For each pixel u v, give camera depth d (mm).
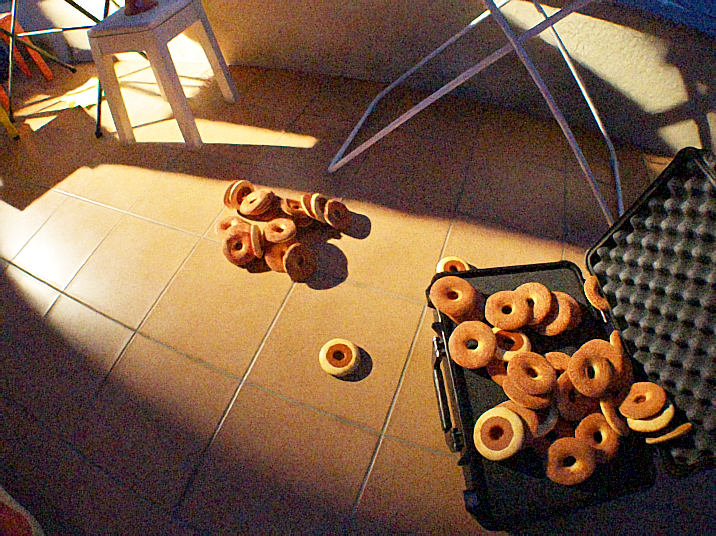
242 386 759
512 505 511
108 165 1208
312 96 1385
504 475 539
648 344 588
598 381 551
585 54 1061
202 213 1046
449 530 592
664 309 551
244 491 638
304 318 849
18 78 1849
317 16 1293
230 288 899
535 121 1276
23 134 1411
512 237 967
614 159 1121
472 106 1328
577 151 731
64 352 799
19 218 1081
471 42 1185
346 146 1161
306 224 993
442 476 649
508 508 509
